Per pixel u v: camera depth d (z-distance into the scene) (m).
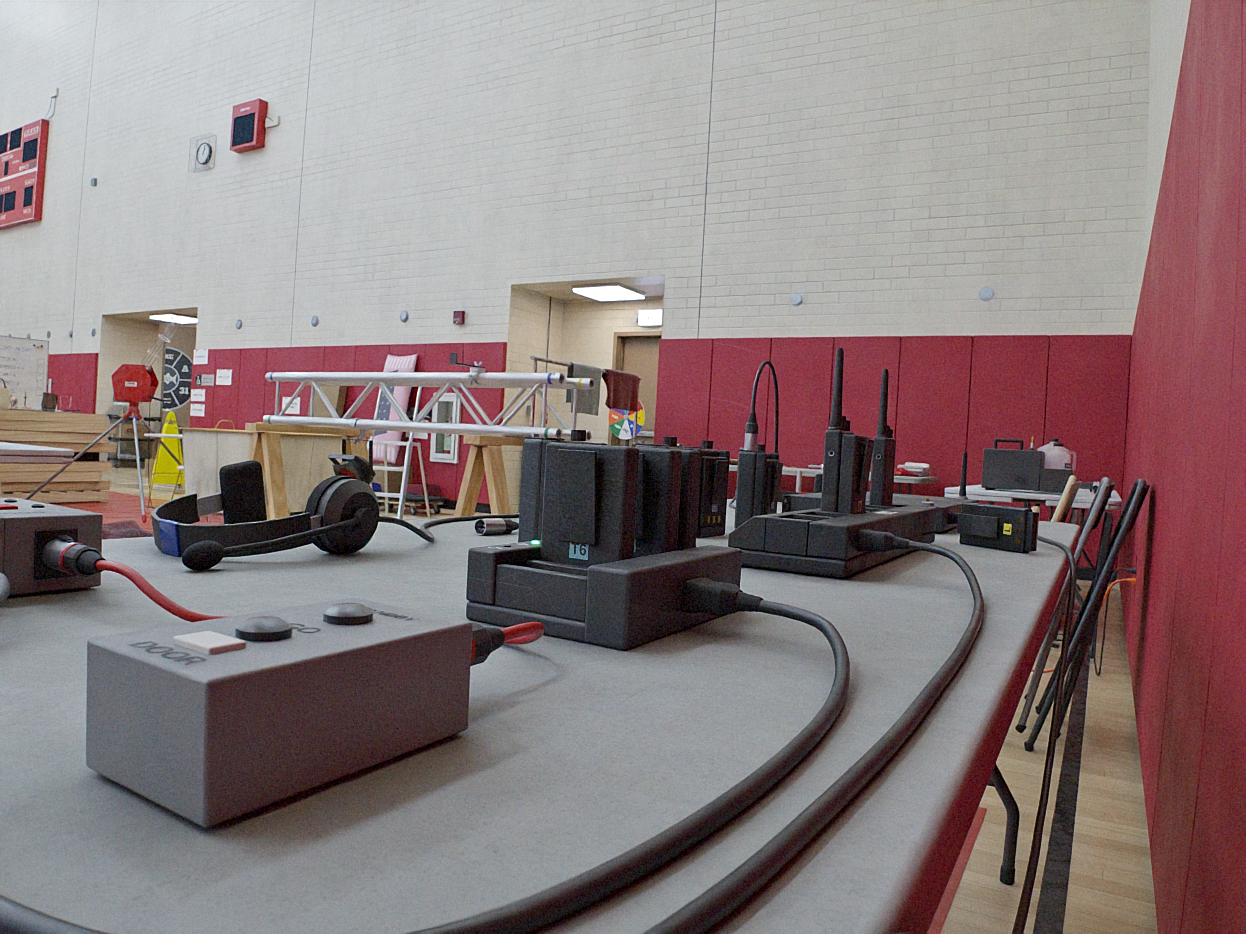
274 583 0.598
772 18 7.827
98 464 8.036
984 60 6.871
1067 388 6.500
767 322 7.834
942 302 7.044
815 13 7.614
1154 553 2.239
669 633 0.506
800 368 7.607
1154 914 1.543
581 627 0.475
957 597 0.710
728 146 8.047
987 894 1.614
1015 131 6.751
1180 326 1.835
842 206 7.483
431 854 0.223
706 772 0.293
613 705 0.365
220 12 12.246
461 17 9.789
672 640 0.496
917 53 7.150
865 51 7.380
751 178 7.925
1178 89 2.134
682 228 8.288
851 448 0.935
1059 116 6.582
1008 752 2.452
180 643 0.253
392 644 0.280
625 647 0.462
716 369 8.025
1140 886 1.654
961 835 0.320
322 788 0.260
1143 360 3.831
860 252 7.399
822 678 0.428
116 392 7.372
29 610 0.462
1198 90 1.577
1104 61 6.411
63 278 14.482
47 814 0.226
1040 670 2.477
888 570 0.863
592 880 0.202
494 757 0.296
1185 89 1.900
